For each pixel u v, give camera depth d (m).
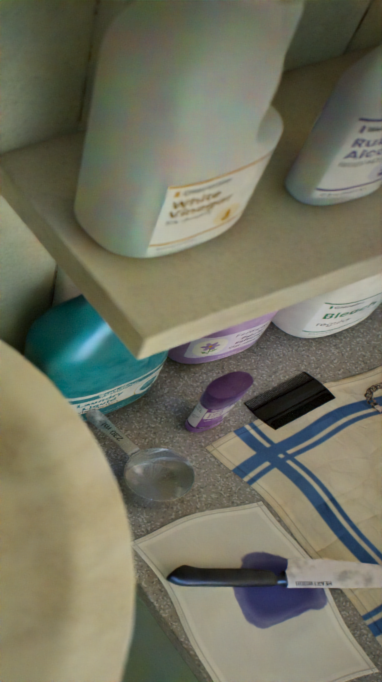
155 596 0.939
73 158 0.676
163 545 0.967
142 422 1.049
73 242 0.632
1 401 0.443
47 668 0.375
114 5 0.581
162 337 0.600
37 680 0.372
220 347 1.049
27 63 0.600
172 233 0.591
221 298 0.608
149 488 1.002
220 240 0.635
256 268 0.622
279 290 0.613
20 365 0.475
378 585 0.941
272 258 0.627
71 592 0.392
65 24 0.579
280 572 0.953
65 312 0.866
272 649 0.911
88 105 0.671
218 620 0.926
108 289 0.611
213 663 0.902
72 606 0.389
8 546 0.402
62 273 0.924
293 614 0.930
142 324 0.596
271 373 1.088
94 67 0.632
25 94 0.629
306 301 1.035
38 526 0.408
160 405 1.062
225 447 1.032
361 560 0.962
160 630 0.967
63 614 0.387
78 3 0.566
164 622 0.931
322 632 0.919
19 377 0.461
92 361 0.870
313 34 0.705
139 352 0.613
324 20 0.693
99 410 1.021
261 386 1.078
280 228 0.642
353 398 1.070
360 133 0.570
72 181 0.664
